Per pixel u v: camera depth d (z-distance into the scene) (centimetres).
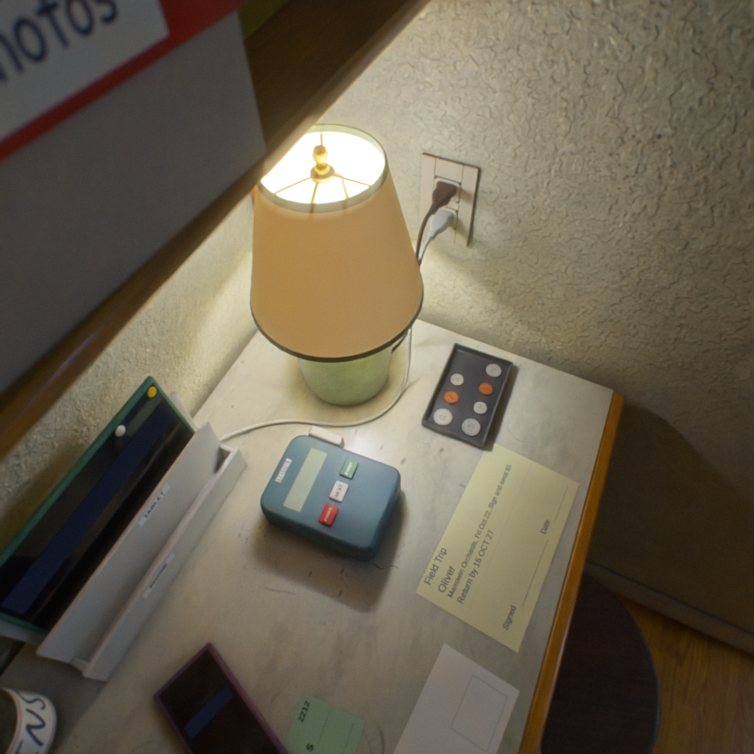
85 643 54.9
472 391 74.5
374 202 48.4
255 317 60.4
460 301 78.0
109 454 52.7
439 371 76.8
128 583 58.5
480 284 73.6
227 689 54.2
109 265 22.9
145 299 24.9
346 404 73.0
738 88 43.6
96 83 18.8
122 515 56.3
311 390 74.1
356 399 72.2
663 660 120.8
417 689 54.7
